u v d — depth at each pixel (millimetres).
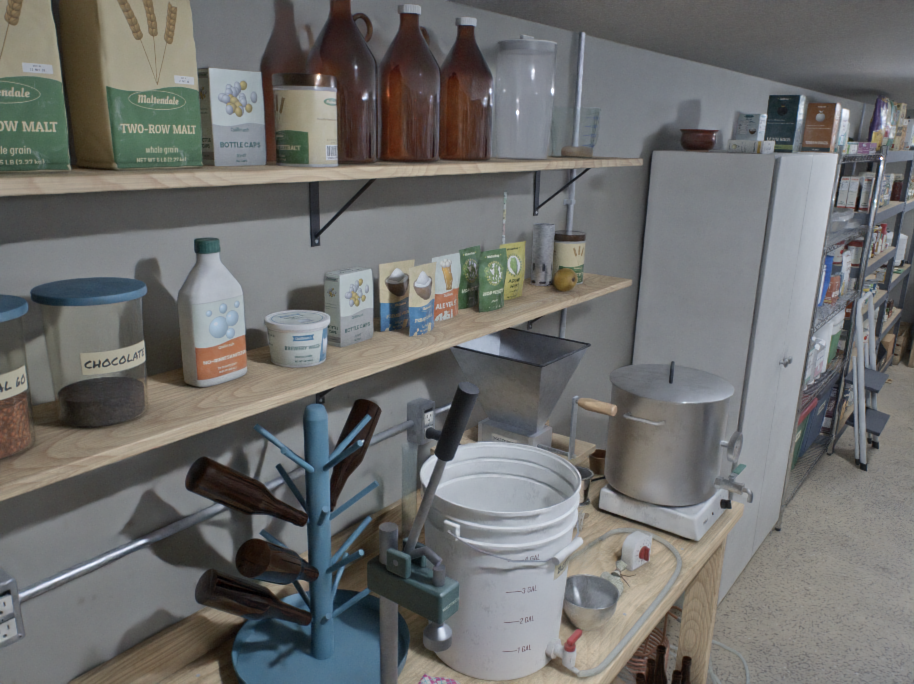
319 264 1539
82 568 1219
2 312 872
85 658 1279
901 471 4407
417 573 1087
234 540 1497
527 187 2122
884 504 4001
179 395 1155
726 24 1948
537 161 1658
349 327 1433
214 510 1414
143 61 963
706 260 2692
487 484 1594
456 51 1760
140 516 1313
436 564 1051
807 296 3211
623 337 2876
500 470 1587
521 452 1568
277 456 1547
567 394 2579
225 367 1208
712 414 1856
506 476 1591
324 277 1558
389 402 1808
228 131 1141
